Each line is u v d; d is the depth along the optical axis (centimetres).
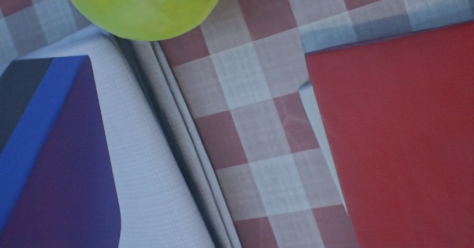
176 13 39.1
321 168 43.0
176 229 45.1
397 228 40.5
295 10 41.3
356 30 39.9
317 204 43.8
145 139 44.5
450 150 38.0
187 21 39.7
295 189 44.3
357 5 39.5
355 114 39.8
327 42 40.9
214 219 46.9
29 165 7.5
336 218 43.4
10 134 8.0
